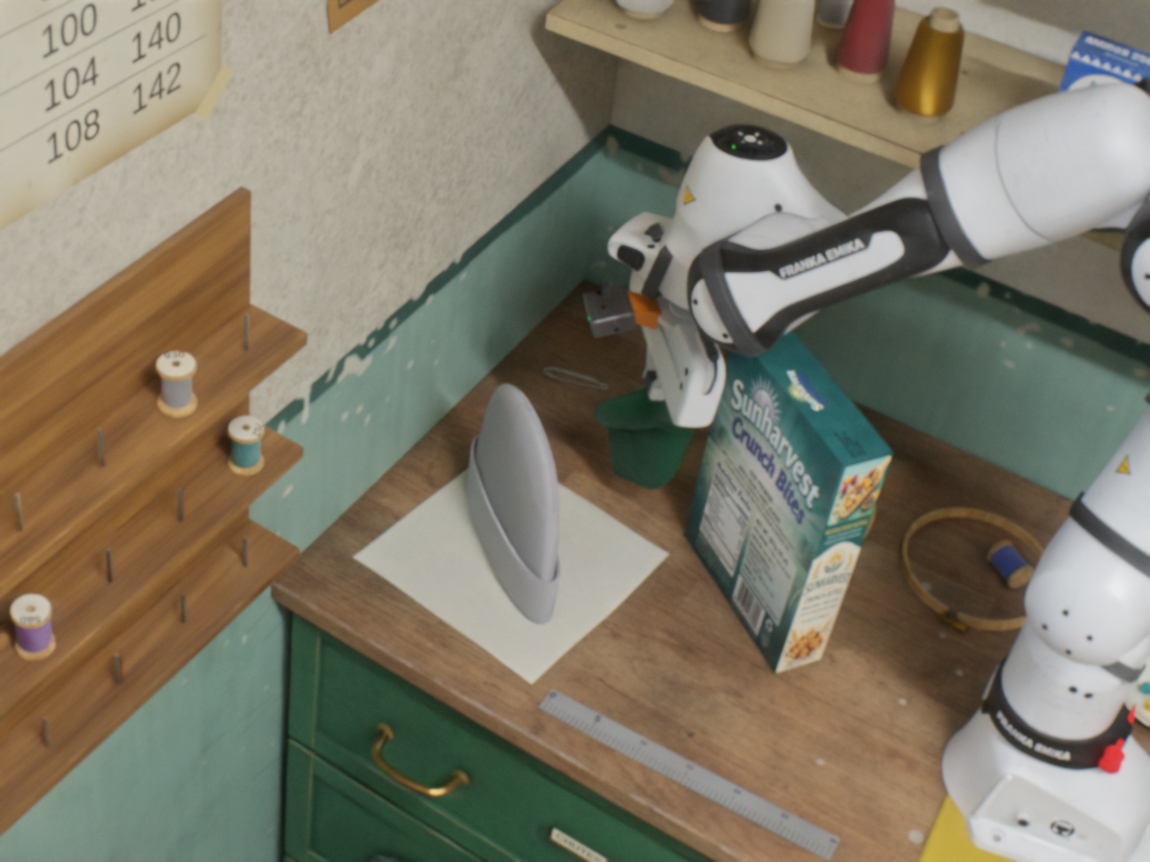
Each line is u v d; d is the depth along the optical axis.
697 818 1.458
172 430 1.289
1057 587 1.221
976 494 1.798
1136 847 1.387
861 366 1.907
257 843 1.963
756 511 1.589
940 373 1.839
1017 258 1.711
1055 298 1.701
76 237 1.205
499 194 1.798
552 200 1.930
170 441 1.279
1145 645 1.315
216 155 1.314
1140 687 1.552
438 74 1.573
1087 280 1.667
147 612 1.475
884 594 1.679
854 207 1.818
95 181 1.198
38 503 1.222
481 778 1.665
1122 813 1.361
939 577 1.697
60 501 1.224
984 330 1.776
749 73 1.554
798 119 1.512
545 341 2.020
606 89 1.940
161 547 1.364
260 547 1.542
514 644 1.630
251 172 1.367
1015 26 1.599
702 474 1.690
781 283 1.328
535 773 1.601
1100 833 1.368
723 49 1.590
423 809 1.748
